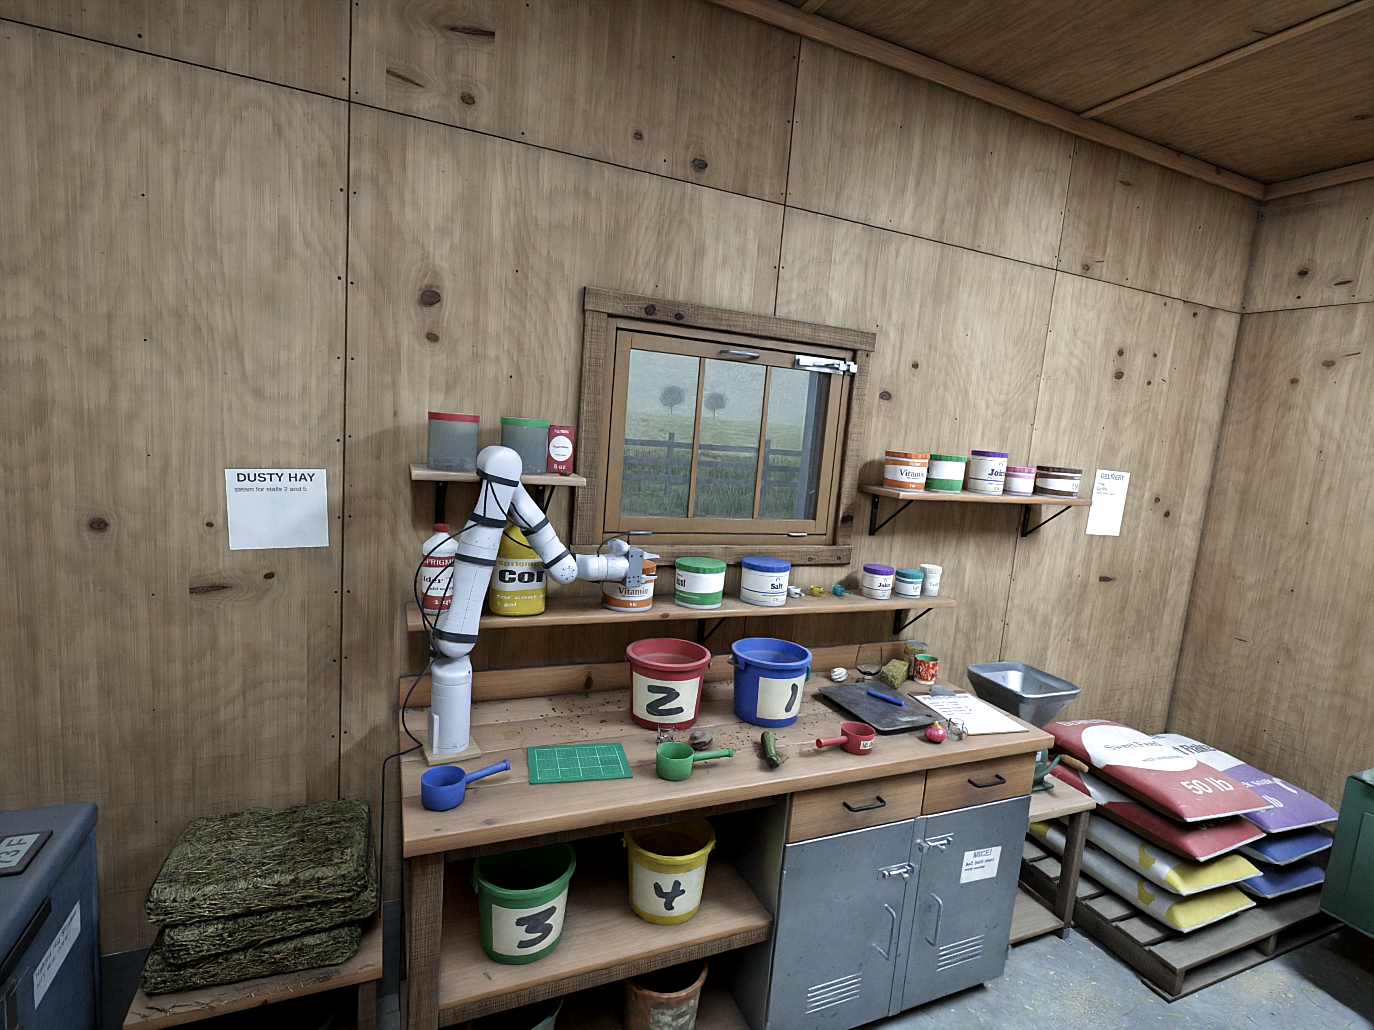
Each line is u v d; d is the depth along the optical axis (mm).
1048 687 2560
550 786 1585
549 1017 1673
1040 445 2782
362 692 1885
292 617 1787
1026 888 2682
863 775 1807
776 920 1815
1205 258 3013
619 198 1957
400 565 1873
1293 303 2988
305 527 1765
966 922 2110
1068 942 2501
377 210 1723
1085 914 2550
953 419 2579
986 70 2328
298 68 1614
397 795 1966
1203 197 2947
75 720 1635
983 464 2482
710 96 2018
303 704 1830
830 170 2212
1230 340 3170
